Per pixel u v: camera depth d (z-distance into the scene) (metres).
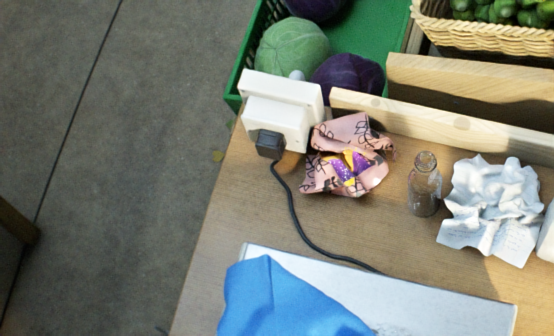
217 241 1.255
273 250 1.125
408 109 1.254
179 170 2.216
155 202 2.182
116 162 2.222
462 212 1.243
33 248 2.129
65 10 2.399
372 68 1.577
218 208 1.274
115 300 2.082
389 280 1.112
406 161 1.305
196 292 1.226
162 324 2.062
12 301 2.073
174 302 2.084
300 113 1.216
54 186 2.195
